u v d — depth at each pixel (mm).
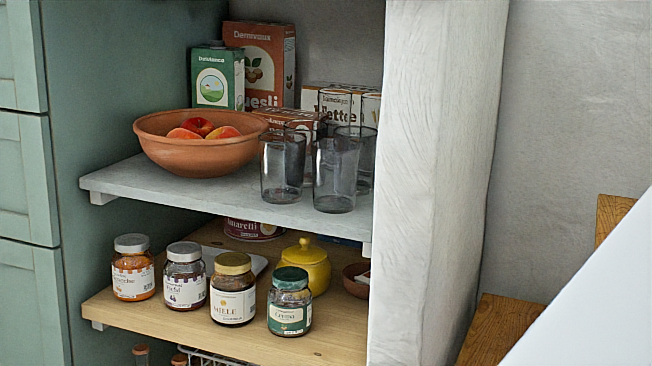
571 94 1328
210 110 1282
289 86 1460
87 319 1226
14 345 1236
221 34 1514
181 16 1360
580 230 1396
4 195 1140
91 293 1225
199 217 1542
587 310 226
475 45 1019
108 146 1209
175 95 1381
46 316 1172
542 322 217
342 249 1450
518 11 1321
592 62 1298
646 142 1303
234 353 1094
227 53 1331
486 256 1485
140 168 1197
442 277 1051
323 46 1488
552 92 1340
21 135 1077
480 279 1505
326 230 992
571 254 1416
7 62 1057
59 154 1099
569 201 1388
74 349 1204
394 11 843
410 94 862
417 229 911
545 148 1376
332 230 988
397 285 945
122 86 1221
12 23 1022
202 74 1358
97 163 1189
